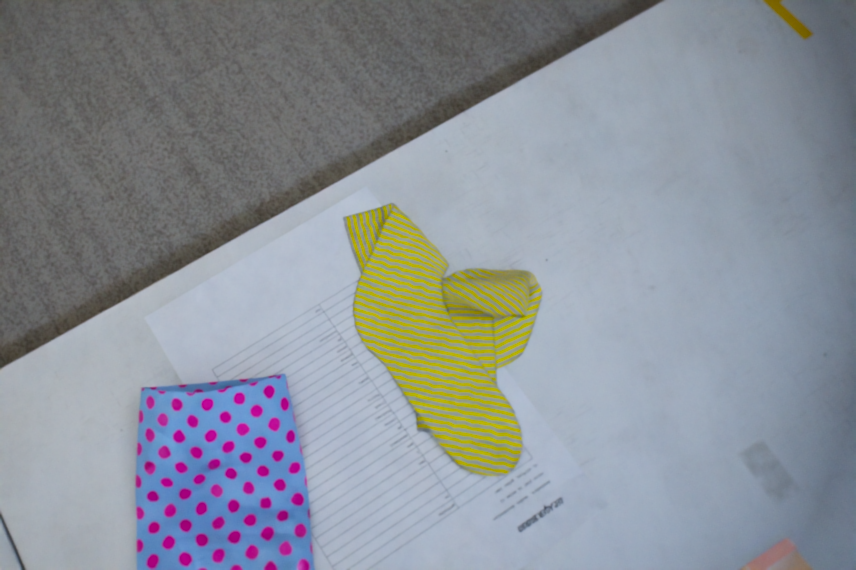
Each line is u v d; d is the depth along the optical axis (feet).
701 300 2.234
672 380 2.158
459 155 2.441
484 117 2.483
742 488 2.049
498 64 5.688
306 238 2.369
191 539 2.043
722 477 2.062
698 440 2.098
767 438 2.090
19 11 6.103
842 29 2.524
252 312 2.295
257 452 2.087
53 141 5.668
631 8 5.794
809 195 2.328
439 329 2.226
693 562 1.993
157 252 5.312
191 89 5.759
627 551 2.011
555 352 2.204
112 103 5.755
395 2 5.933
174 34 5.943
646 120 2.447
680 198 2.348
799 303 2.215
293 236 2.373
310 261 2.341
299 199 5.393
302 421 2.174
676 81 2.490
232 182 5.469
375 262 2.313
